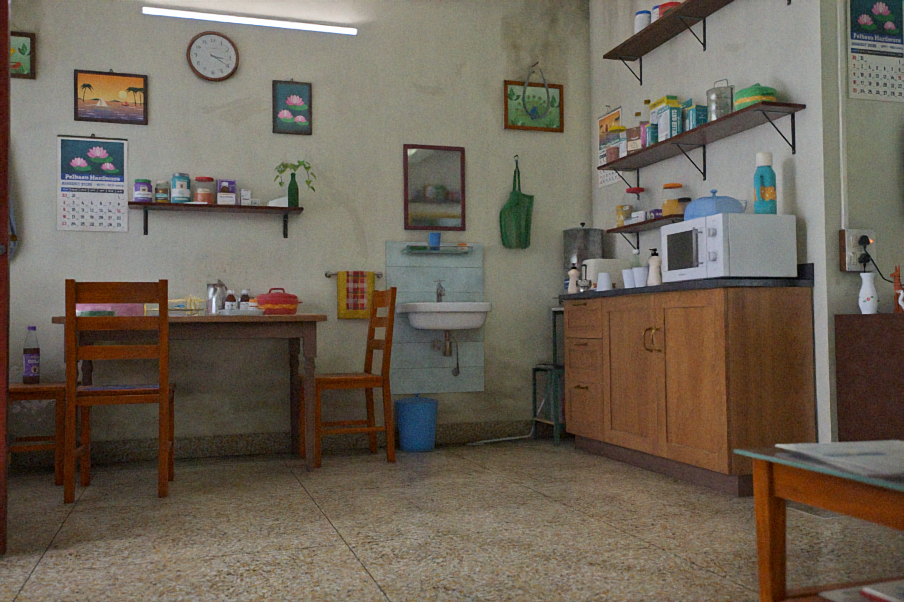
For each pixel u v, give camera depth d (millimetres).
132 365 4553
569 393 4740
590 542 2697
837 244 3478
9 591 2277
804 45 3580
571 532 2830
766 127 3809
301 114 4863
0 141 2642
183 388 4627
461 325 4732
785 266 3511
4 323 2625
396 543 2711
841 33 3509
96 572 2439
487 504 3292
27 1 4470
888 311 3543
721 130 3941
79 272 4492
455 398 5097
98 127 4549
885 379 3193
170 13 4656
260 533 2871
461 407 5106
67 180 4488
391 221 5019
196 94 4709
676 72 4504
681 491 3513
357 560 2518
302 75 4892
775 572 1672
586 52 5456
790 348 3473
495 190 5228
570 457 4455
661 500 3335
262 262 4781
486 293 5183
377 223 4992
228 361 4704
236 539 2794
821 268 3480
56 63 4500
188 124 4690
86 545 2750
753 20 3900
